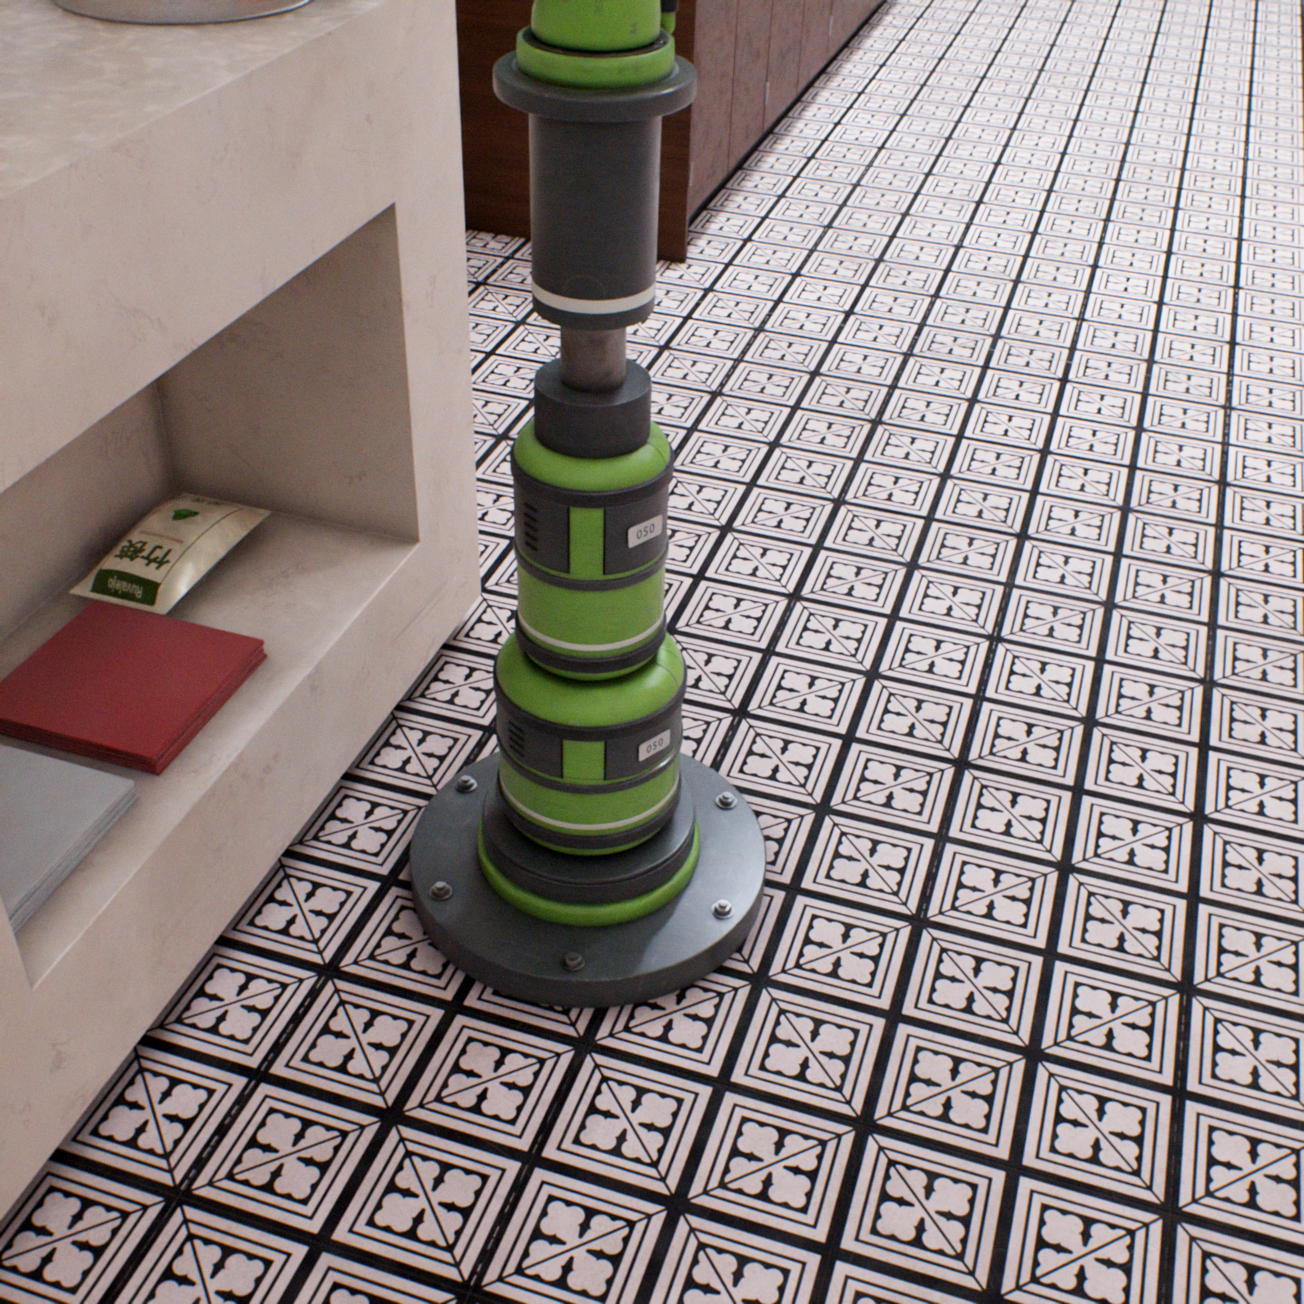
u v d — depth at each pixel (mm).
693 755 2027
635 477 1443
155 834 1532
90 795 1534
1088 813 1959
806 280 3305
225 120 1360
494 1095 1583
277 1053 1617
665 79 1251
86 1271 1412
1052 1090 1609
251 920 1767
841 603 2322
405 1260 1431
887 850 1893
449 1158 1521
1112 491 2619
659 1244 1452
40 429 1211
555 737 1586
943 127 4175
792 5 3781
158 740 1605
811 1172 1520
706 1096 1590
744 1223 1473
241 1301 1393
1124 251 3495
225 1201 1474
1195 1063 1644
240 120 1383
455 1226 1461
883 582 2372
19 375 1174
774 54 3716
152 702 1655
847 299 3231
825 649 2226
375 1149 1526
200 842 1600
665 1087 1597
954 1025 1675
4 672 1734
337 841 1876
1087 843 1914
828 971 1732
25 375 1181
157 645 1738
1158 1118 1585
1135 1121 1581
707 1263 1438
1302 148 4126
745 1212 1482
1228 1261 1456
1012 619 2302
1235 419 2846
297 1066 1604
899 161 3941
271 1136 1535
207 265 1383
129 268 1275
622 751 1602
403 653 2005
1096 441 2761
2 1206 1397
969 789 1989
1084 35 4982
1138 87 4533
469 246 3399
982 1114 1582
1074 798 1981
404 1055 1620
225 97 1353
